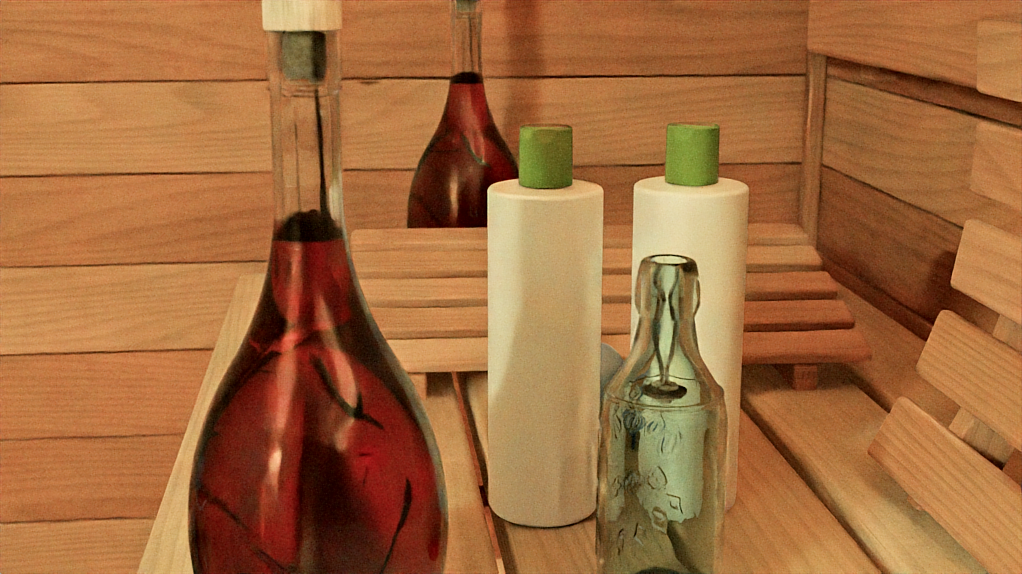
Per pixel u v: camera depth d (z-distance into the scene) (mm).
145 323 1360
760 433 904
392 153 1348
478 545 732
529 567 706
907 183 1169
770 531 750
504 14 1328
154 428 1386
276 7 531
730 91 1371
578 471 748
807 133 1373
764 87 1373
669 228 722
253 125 1326
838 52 1217
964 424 753
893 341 1116
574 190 721
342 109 1332
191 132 1321
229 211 1343
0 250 1327
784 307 1039
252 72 1314
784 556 718
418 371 967
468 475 830
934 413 942
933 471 741
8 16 1277
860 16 1161
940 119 1099
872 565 709
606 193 1381
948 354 776
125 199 1329
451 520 764
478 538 741
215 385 1002
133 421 1382
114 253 1340
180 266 1351
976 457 712
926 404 960
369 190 1354
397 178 1354
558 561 713
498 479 756
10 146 1305
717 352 738
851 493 802
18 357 1354
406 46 1325
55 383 1364
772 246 1125
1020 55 716
